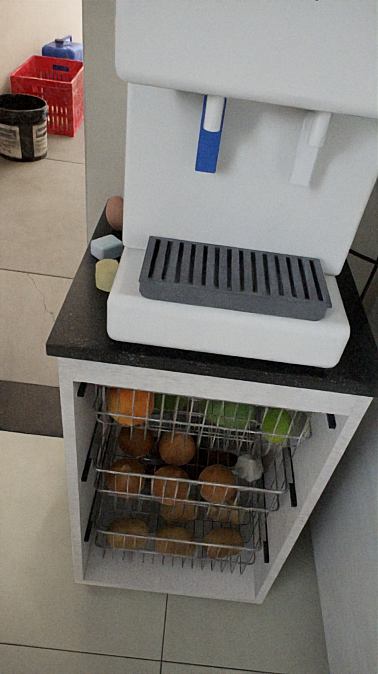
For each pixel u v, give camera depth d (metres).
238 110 0.499
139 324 0.554
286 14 0.373
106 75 0.761
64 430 0.699
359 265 0.953
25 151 2.665
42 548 1.130
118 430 0.749
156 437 1.232
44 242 2.112
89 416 0.813
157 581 1.039
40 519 1.181
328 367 0.583
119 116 0.800
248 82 0.405
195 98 0.494
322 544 1.068
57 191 2.487
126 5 0.376
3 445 1.324
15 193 2.417
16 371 1.532
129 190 0.562
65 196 2.457
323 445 0.729
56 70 3.416
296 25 0.377
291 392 0.621
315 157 0.497
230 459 1.223
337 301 0.584
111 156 0.844
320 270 0.580
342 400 0.625
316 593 1.127
